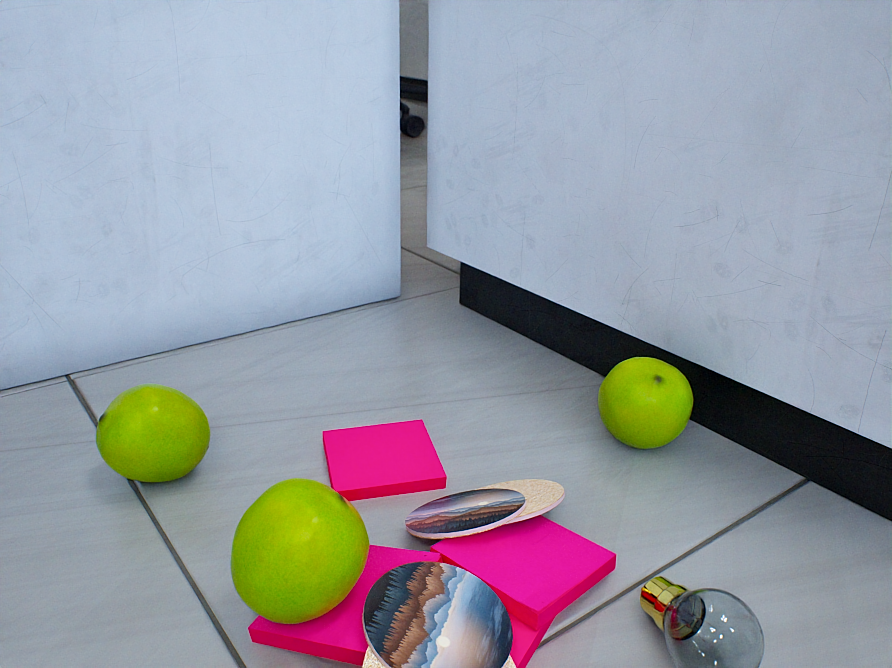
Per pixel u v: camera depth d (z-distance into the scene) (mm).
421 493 509
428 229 811
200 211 679
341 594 369
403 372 675
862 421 471
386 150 774
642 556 455
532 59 630
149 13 600
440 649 355
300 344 725
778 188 481
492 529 447
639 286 592
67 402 613
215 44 638
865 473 498
